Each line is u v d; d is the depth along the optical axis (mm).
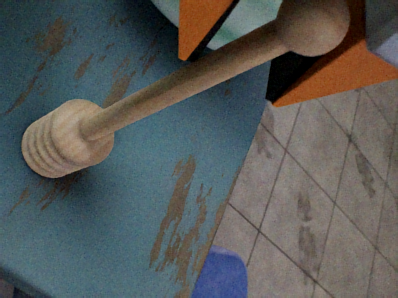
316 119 1612
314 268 1427
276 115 1457
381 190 1834
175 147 190
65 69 163
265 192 1342
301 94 95
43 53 158
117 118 117
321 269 1450
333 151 1645
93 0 177
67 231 151
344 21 73
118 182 168
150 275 169
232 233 1217
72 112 132
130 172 172
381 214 1793
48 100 156
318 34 73
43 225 146
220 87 216
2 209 138
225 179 206
